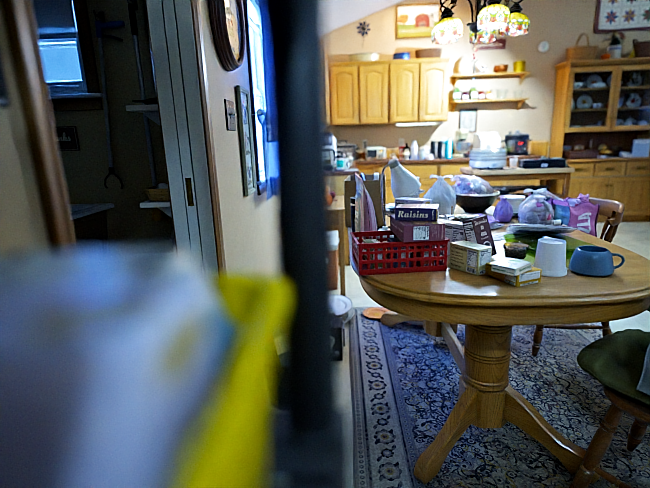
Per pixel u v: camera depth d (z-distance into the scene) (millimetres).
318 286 314
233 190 1852
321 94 287
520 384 2109
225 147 1742
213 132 1584
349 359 2410
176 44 1397
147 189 1667
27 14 632
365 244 1403
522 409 1624
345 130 5871
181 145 1477
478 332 1618
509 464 1605
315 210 300
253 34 2851
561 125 5506
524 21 2541
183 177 1504
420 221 1430
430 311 1303
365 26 5542
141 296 165
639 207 5572
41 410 126
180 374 155
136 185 2210
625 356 1361
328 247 315
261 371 170
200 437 133
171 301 159
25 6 629
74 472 131
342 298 3043
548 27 5478
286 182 295
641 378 1180
